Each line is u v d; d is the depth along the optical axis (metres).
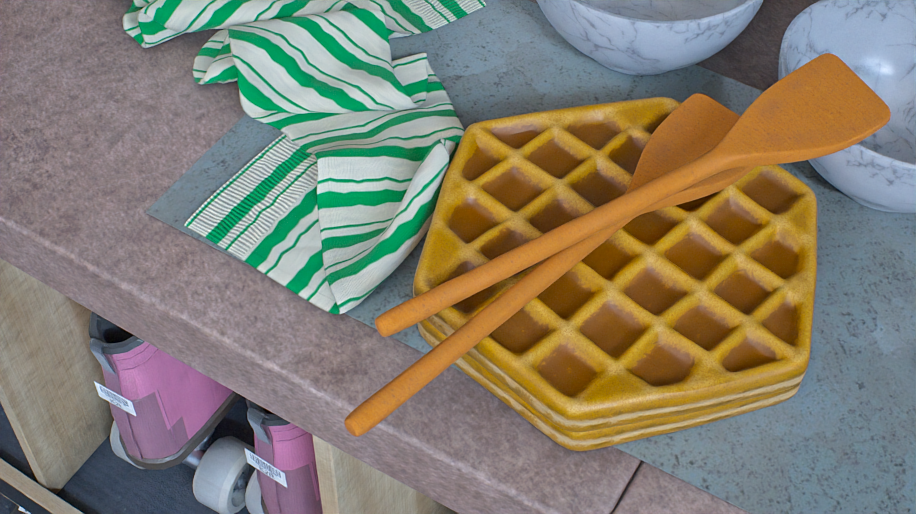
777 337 0.500
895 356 0.537
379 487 0.711
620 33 0.594
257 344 0.536
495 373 0.497
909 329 0.547
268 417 0.758
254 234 0.573
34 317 0.849
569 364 0.493
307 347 0.535
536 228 0.541
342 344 0.537
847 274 0.568
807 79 0.550
